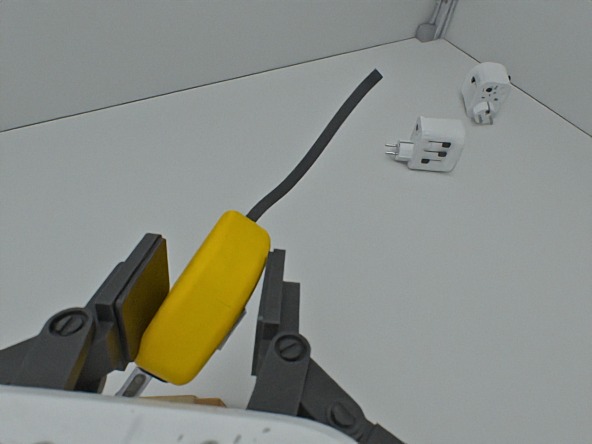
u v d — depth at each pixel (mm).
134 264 114
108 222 417
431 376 326
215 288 120
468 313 366
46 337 89
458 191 473
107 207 430
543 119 584
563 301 379
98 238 402
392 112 577
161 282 134
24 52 449
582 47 531
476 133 553
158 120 538
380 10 655
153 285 126
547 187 485
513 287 387
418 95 611
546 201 469
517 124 572
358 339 344
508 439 297
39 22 433
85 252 390
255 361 111
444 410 309
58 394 65
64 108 523
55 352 86
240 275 124
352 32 663
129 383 168
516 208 459
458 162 509
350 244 413
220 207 438
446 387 320
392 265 397
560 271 402
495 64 550
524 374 330
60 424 59
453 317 362
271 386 86
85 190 445
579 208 464
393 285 382
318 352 335
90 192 444
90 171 466
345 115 176
